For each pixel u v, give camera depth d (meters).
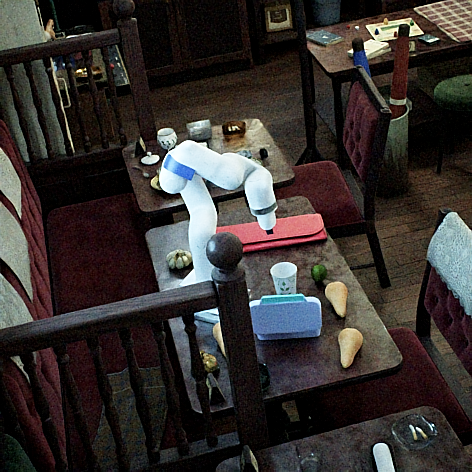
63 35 5.159
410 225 4.309
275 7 6.128
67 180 4.003
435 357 3.019
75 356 3.123
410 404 2.764
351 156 3.857
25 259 3.055
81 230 3.798
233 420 3.381
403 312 3.782
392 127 4.329
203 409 2.365
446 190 4.527
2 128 3.676
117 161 4.013
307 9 6.365
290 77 5.887
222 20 5.848
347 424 2.728
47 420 2.266
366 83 3.744
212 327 2.805
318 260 3.032
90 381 3.003
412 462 2.270
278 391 2.535
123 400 2.890
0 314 2.509
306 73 4.194
